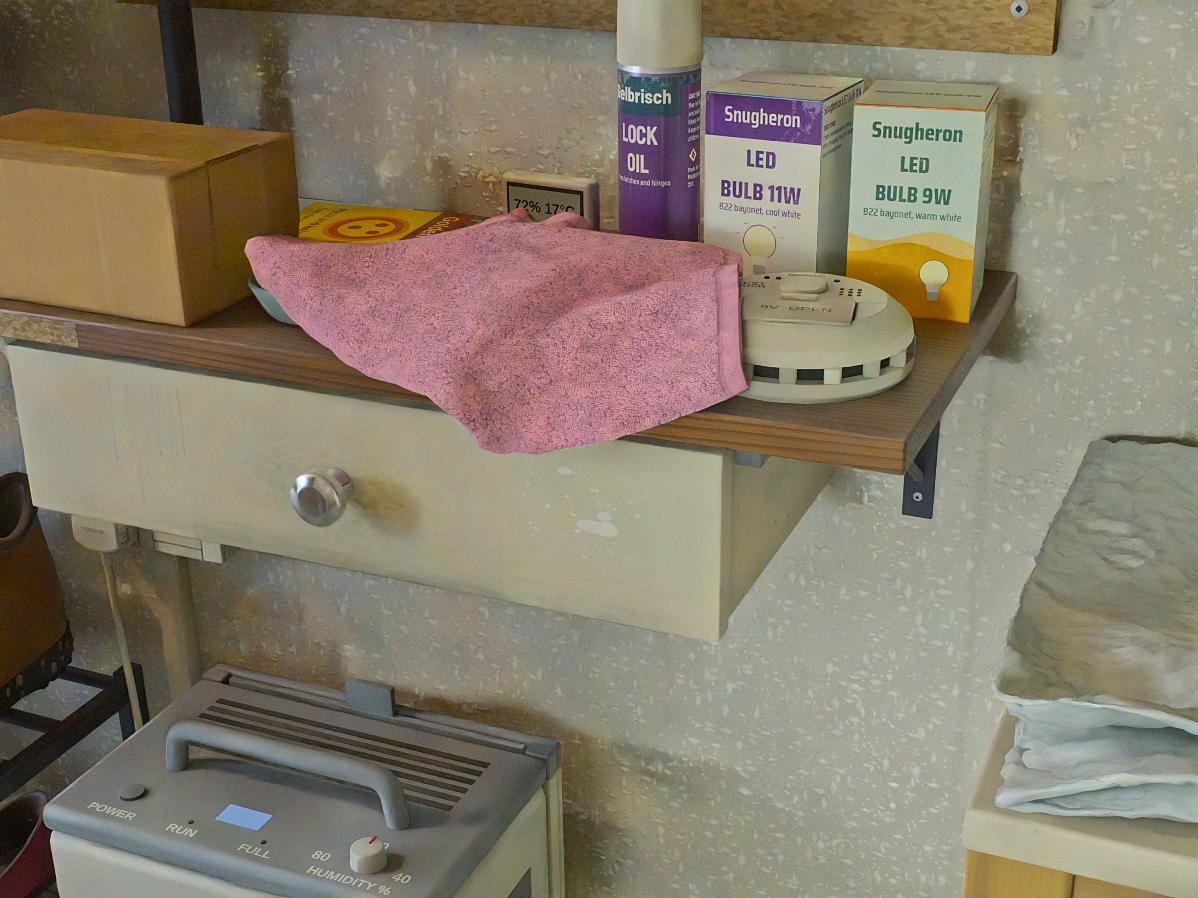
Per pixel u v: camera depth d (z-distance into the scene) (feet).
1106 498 2.931
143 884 3.616
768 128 2.918
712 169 2.998
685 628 2.732
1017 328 3.243
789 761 3.849
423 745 3.869
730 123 2.948
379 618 4.190
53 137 3.113
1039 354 3.245
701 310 2.615
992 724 3.597
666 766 4.000
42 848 4.522
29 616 4.319
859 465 2.471
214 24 3.722
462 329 2.618
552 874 3.956
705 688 3.867
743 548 2.786
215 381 2.937
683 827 4.050
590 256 2.758
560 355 2.616
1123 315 3.151
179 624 4.407
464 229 2.853
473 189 3.615
